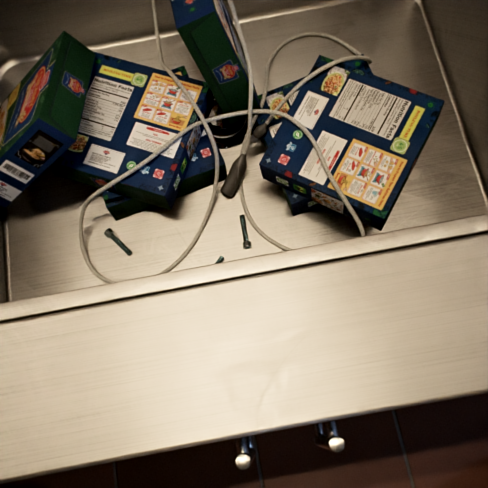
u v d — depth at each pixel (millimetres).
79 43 567
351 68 555
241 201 605
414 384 353
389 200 514
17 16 618
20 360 371
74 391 363
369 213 515
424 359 357
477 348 358
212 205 597
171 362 365
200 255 592
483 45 551
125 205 583
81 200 618
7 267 598
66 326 376
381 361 358
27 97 547
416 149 523
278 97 599
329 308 370
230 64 532
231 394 357
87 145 556
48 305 382
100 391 362
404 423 1195
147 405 358
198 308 375
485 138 581
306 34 664
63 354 370
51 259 599
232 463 1188
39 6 610
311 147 539
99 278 587
